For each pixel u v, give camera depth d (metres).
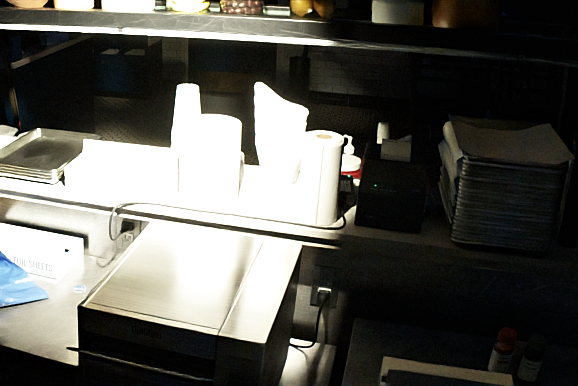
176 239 1.550
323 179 1.484
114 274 1.417
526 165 1.225
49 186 1.868
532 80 5.335
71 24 1.762
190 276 1.384
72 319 1.658
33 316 1.682
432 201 1.581
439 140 3.174
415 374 1.162
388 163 1.505
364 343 1.436
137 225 1.869
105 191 1.793
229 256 1.451
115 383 1.321
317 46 6.334
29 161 1.988
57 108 5.062
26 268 1.870
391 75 6.035
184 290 1.333
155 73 7.028
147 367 1.162
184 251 1.491
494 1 1.289
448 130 1.494
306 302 1.683
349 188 1.620
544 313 1.359
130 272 1.420
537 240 1.240
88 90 5.510
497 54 1.270
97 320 1.296
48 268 1.832
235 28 1.552
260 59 6.737
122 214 1.768
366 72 6.154
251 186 1.775
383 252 1.445
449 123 1.525
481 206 1.286
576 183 1.229
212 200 1.632
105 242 1.943
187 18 1.604
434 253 1.382
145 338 1.252
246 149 5.369
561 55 1.188
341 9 1.616
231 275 1.373
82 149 2.062
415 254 1.406
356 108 6.267
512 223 1.260
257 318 1.212
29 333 1.610
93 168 1.811
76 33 5.159
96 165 1.831
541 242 1.234
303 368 1.557
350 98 6.301
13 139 2.278
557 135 1.324
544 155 1.269
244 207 1.652
